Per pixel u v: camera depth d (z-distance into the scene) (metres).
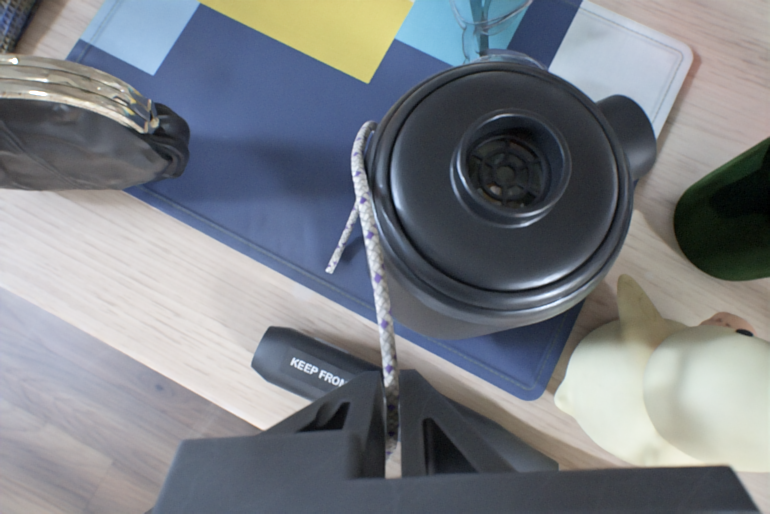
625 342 0.196
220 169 0.257
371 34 0.271
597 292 0.249
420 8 0.273
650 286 0.250
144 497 1.058
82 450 1.074
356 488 0.075
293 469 0.079
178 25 0.271
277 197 0.254
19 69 0.176
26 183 0.232
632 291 0.204
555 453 0.236
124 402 1.092
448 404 0.117
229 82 0.265
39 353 1.110
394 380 0.120
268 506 0.074
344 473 0.077
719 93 0.268
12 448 1.075
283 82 0.265
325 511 0.073
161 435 1.080
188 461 0.082
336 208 0.253
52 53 0.271
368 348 0.244
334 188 0.255
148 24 0.271
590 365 0.205
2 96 0.177
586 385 0.204
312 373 0.222
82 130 0.197
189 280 0.250
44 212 0.256
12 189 0.242
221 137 0.260
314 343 0.228
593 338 0.215
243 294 0.249
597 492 0.071
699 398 0.154
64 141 0.201
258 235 0.251
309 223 0.252
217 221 0.252
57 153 0.208
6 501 1.057
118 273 0.250
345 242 0.246
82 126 0.196
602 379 0.197
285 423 0.103
